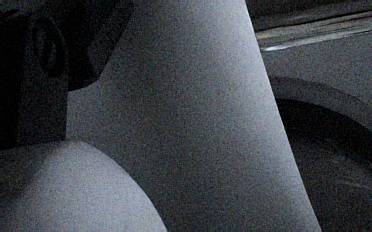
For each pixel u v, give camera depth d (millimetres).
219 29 114
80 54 79
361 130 213
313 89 216
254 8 223
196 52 113
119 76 118
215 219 112
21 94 61
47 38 77
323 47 214
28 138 60
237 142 111
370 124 218
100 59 84
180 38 114
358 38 211
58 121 69
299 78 219
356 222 162
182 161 113
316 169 185
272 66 219
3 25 69
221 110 112
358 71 216
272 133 112
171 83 114
